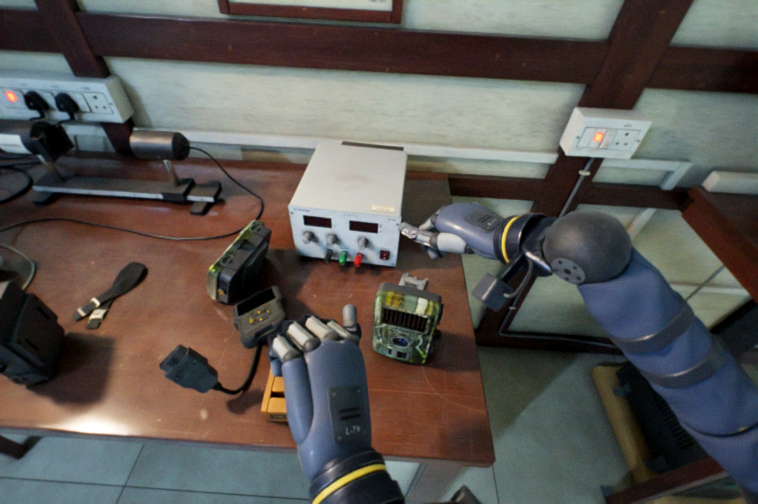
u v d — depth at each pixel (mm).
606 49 692
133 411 465
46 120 889
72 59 756
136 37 722
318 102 819
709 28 677
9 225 704
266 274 639
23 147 675
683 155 864
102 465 1149
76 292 596
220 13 703
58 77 777
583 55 701
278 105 829
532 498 1129
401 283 628
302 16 684
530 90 775
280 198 798
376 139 877
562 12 671
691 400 322
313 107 828
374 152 709
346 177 643
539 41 688
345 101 814
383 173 657
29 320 459
